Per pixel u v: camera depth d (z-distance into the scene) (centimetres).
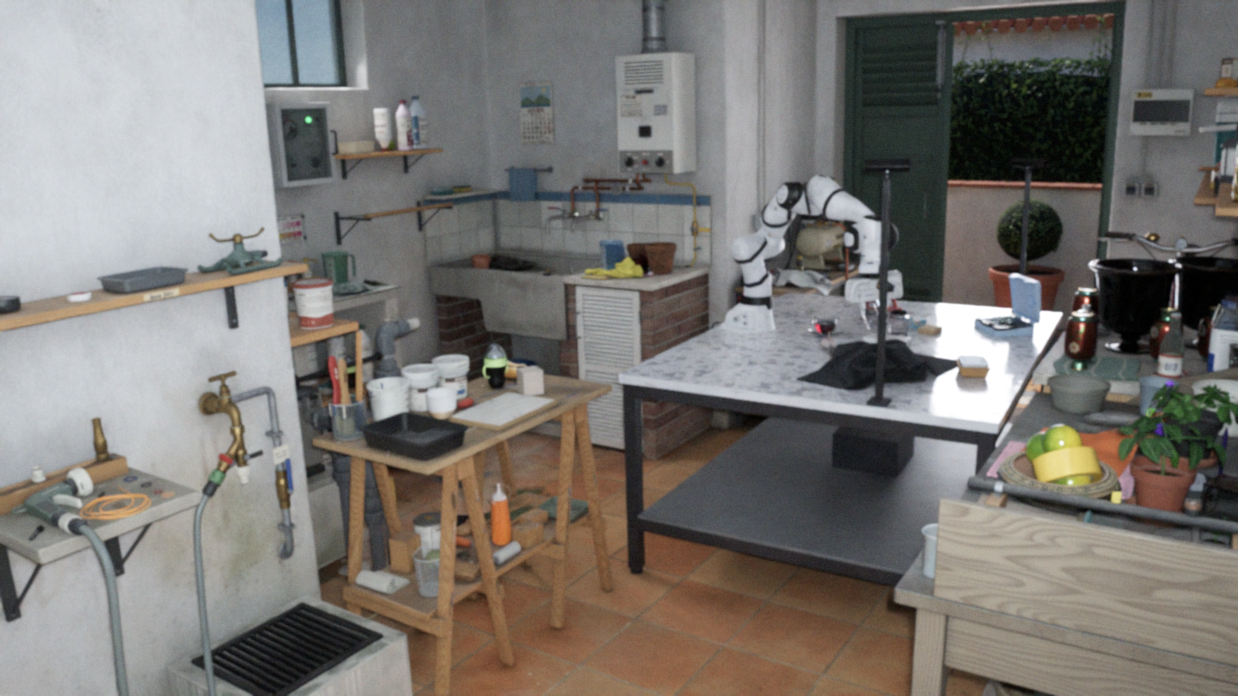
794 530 315.7
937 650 150.2
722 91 451.2
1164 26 439.9
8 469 196.2
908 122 539.5
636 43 471.1
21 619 201.6
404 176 484.6
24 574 201.1
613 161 493.8
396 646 242.5
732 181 466.2
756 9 468.6
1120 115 459.0
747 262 366.5
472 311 526.2
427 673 280.4
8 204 191.1
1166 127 442.3
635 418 323.7
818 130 547.2
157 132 216.8
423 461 243.9
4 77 187.2
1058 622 136.4
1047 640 141.1
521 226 535.1
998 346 342.6
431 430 260.1
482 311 532.5
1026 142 739.7
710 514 330.6
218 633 245.0
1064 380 240.8
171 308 224.6
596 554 322.2
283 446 251.6
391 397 269.7
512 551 286.7
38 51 192.2
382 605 267.0
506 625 278.0
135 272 212.0
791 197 340.7
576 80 495.8
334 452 332.8
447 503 253.5
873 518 322.7
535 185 517.1
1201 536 153.3
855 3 519.4
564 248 521.7
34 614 203.9
